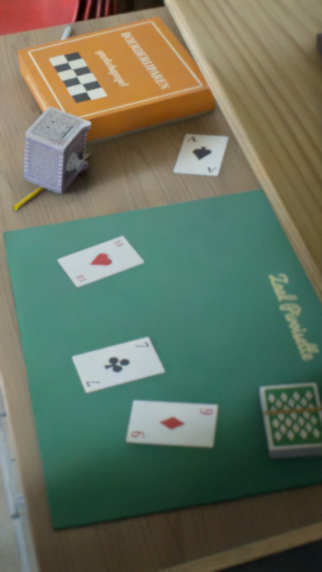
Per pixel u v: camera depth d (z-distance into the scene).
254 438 1.328
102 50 1.917
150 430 1.355
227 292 1.515
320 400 1.358
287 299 1.491
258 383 1.390
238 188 1.679
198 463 1.311
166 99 1.791
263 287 1.513
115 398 1.401
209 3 1.224
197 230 1.615
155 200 1.682
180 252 1.585
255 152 1.023
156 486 1.295
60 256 1.608
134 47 1.912
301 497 1.263
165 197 1.684
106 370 1.436
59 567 1.234
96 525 1.270
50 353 1.471
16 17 2.519
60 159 1.674
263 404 1.347
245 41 1.160
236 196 1.660
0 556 2.361
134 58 1.887
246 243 1.582
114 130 1.796
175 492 1.285
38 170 1.711
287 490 1.273
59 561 1.240
